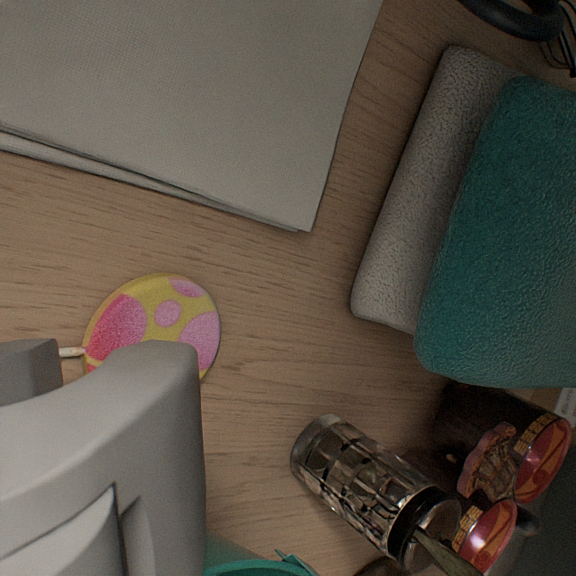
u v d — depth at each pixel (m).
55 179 0.249
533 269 0.330
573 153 0.319
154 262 0.291
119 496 0.145
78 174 0.254
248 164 0.300
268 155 0.306
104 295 0.280
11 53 0.221
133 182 0.268
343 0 0.301
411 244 0.354
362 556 0.509
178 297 0.296
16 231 0.247
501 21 0.305
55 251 0.259
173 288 0.292
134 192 0.272
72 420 0.145
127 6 0.240
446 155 0.346
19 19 0.219
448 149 0.346
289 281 0.349
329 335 0.387
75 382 0.164
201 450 0.211
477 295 0.326
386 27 0.329
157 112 0.263
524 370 0.358
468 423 0.467
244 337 0.343
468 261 0.323
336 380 0.407
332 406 0.414
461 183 0.325
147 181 0.272
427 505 0.340
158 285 0.287
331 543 0.473
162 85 0.260
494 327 0.332
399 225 0.353
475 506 0.429
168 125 0.268
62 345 0.276
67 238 0.261
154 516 0.162
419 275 0.357
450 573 0.317
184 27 0.257
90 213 0.263
